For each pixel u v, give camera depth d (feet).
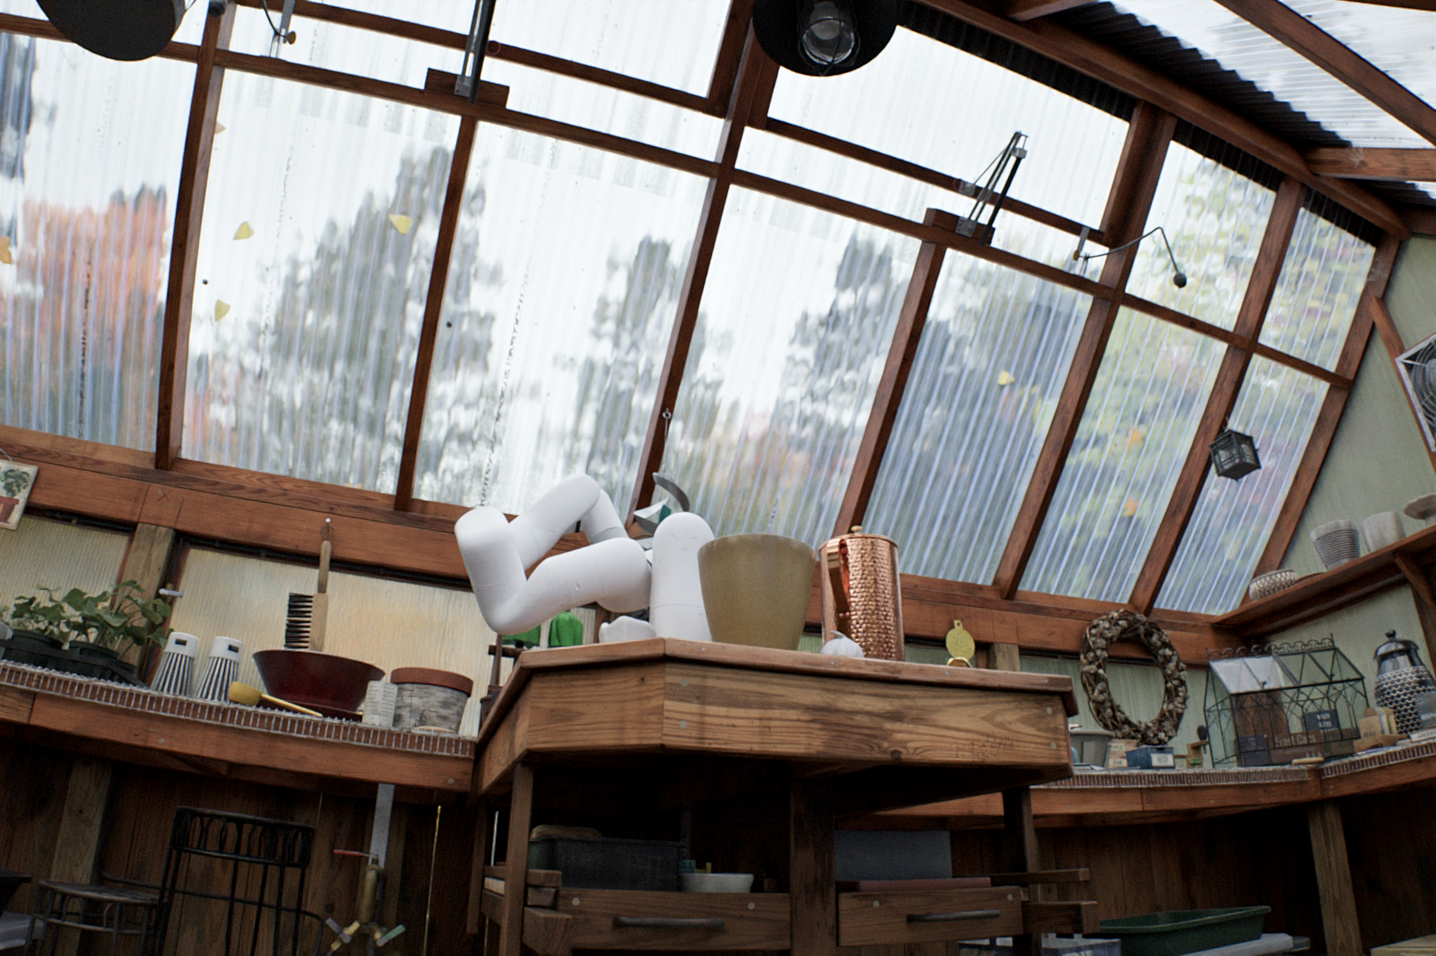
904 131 6.785
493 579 4.055
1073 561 8.725
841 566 3.532
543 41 6.008
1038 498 8.025
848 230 6.964
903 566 8.267
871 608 3.409
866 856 3.629
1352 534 7.741
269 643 6.029
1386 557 7.248
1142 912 7.499
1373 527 7.386
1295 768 6.414
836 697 2.774
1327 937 6.102
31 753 5.096
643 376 7.024
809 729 2.691
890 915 3.071
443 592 6.680
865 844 3.654
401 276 6.336
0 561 5.506
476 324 6.606
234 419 6.369
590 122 6.287
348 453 6.677
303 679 4.742
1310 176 7.335
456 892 5.760
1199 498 8.867
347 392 6.555
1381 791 6.521
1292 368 8.394
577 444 7.130
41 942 3.675
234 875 4.622
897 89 6.698
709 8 6.180
